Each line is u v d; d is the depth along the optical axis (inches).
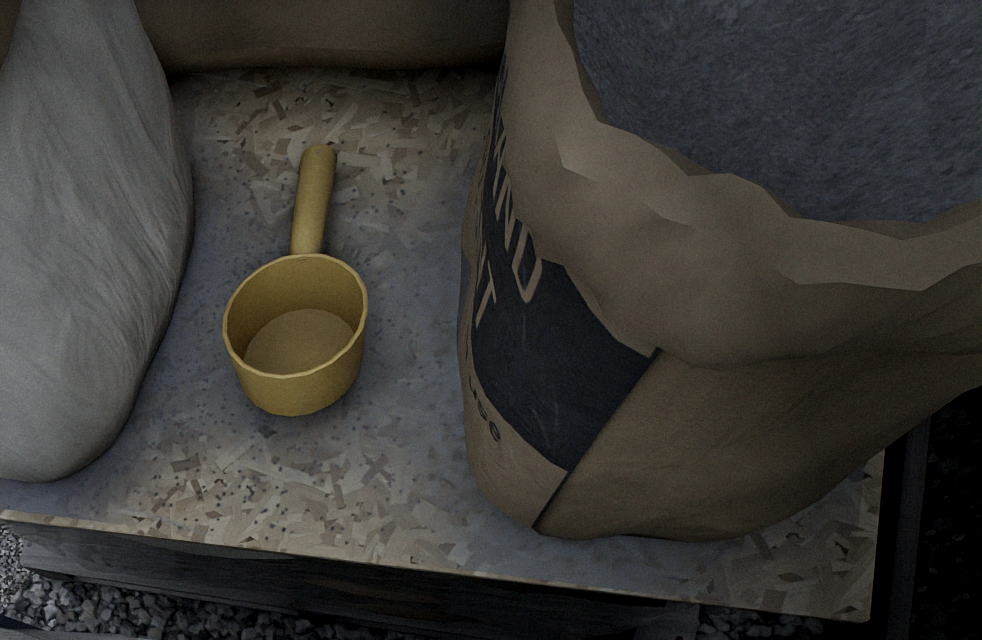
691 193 8.24
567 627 30.40
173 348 25.24
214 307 25.11
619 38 14.54
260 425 23.90
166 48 24.83
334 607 35.31
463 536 21.63
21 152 15.69
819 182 13.76
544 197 9.41
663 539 20.22
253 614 41.36
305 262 22.65
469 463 20.04
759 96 14.36
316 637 40.18
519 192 9.94
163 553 31.15
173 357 25.18
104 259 19.62
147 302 22.40
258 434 23.88
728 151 14.33
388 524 22.26
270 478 23.50
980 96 12.23
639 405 12.39
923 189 12.57
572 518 18.16
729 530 17.06
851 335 8.31
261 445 23.78
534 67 9.11
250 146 25.91
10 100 14.87
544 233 9.91
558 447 15.35
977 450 33.96
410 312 23.27
